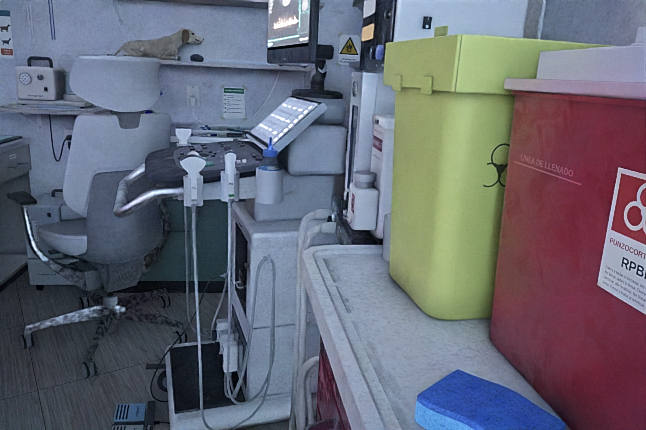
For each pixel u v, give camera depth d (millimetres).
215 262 2816
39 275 2792
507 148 561
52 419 1838
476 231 585
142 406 1873
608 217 381
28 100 2684
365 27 1117
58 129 2964
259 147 1693
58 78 2740
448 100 545
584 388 412
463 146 550
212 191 1445
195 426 1577
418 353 545
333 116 1607
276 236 1548
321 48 1458
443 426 415
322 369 734
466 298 611
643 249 348
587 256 406
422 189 618
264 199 1361
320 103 1506
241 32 2930
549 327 459
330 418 668
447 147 557
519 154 504
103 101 1879
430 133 588
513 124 514
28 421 1821
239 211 1764
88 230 2019
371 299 670
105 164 1961
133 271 2217
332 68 3038
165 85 2962
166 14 2862
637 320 355
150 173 1415
